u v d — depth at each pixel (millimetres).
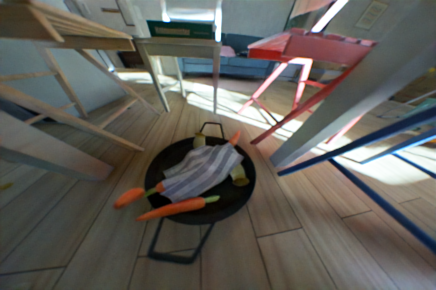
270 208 289
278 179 365
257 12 1639
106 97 773
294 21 1556
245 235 239
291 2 1571
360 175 393
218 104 907
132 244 213
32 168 334
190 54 452
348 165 433
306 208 291
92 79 668
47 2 446
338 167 249
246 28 1798
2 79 278
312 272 194
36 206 251
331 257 211
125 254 201
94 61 406
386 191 342
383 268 198
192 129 580
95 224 234
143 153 424
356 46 212
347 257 211
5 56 359
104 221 241
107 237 219
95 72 683
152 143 474
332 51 221
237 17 1669
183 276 184
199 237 231
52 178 313
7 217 228
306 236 240
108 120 356
